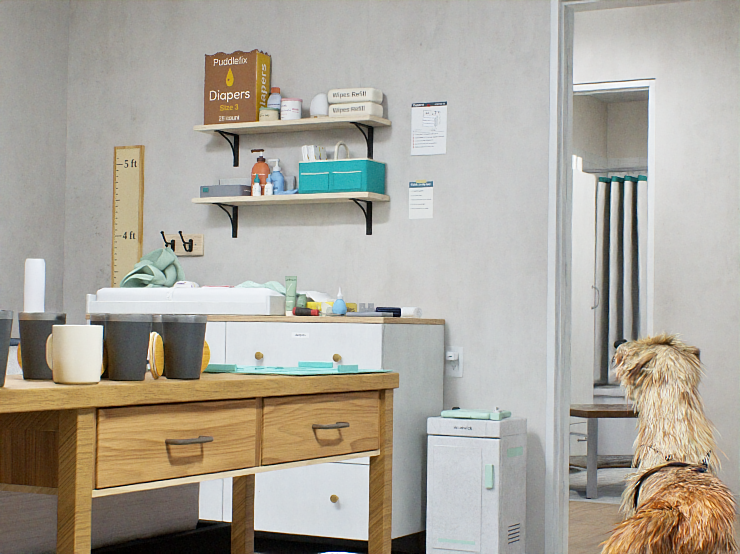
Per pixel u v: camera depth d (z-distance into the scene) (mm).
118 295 5525
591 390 8755
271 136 5811
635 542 2738
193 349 2640
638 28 7076
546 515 5195
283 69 5796
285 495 5114
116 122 6187
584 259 8653
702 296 6875
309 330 5093
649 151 7026
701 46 6923
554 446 5201
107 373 2628
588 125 9730
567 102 5332
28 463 2396
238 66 5746
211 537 3405
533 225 5261
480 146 5373
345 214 5636
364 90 5472
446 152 5439
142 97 6126
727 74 6859
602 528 6183
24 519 2922
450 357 5355
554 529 5199
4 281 5967
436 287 5437
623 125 10011
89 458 2317
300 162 5539
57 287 6258
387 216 5547
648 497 3094
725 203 6840
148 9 6128
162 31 6089
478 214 5367
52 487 2371
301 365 3358
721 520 2830
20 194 6054
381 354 4955
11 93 6007
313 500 5059
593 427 7281
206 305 5305
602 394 9220
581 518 6505
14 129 6023
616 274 9353
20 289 6052
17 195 6038
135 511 3243
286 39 5795
